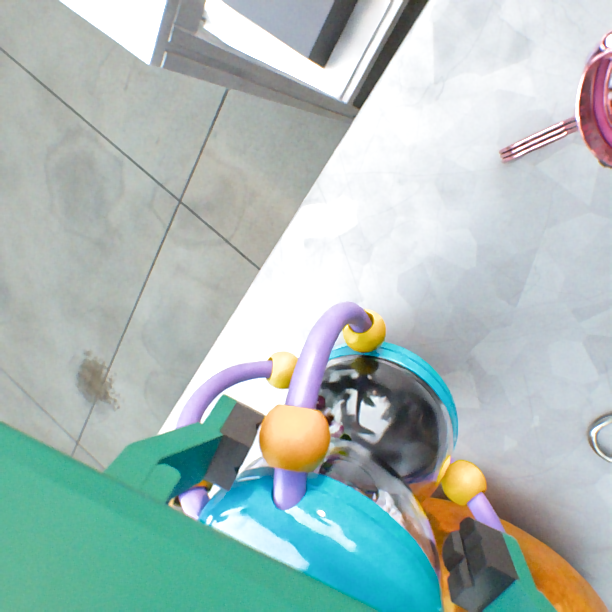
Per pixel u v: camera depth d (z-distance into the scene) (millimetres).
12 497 56
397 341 235
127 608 51
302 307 254
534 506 237
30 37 1303
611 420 197
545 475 227
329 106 793
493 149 182
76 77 1284
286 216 1154
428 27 176
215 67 441
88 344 1767
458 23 171
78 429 2064
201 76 422
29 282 1785
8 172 1582
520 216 187
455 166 191
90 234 1514
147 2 336
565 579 196
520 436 225
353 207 218
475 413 231
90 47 1223
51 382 2009
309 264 241
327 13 710
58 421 2120
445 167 193
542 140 150
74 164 1421
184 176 1248
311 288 247
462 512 226
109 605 50
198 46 391
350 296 238
